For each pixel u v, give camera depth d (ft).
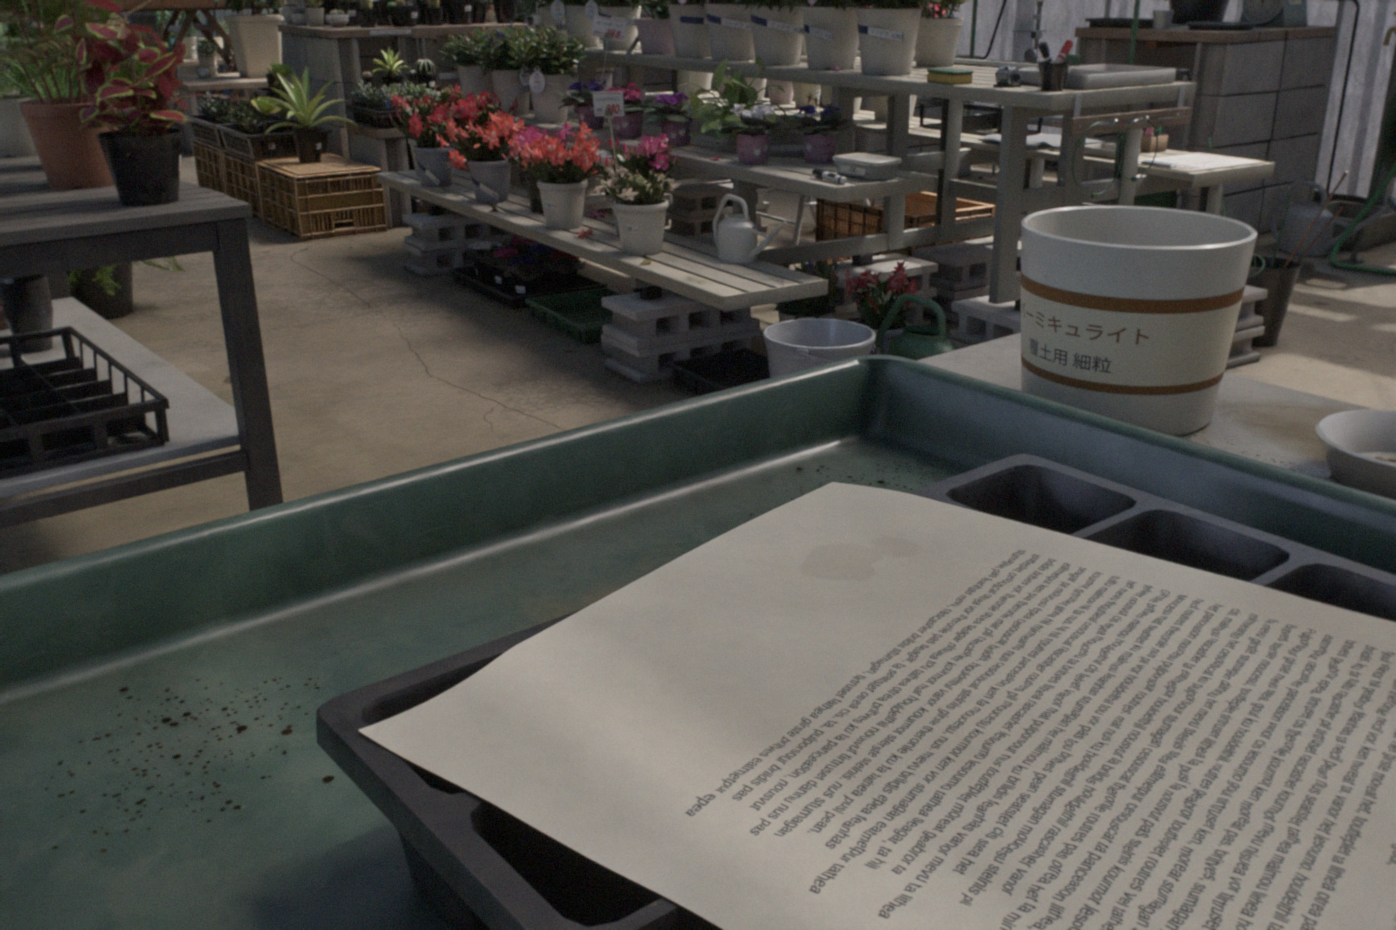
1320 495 1.556
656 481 1.859
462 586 1.604
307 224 17.105
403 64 32.141
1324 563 1.272
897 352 10.432
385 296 14.208
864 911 0.805
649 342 10.999
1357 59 17.585
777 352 9.558
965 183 12.580
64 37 6.472
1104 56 16.789
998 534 1.340
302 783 1.216
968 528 1.356
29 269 5.835
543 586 1.602
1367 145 17.767
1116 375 2.096
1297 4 16.544
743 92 12.029
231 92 32.258
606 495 1.807
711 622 1.163
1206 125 15.975
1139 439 1.741
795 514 1.397
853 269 12.327
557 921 0.801
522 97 15.364
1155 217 2.321
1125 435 1.756
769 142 11.403
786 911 0.807
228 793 1.202
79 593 1.381
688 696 1.044
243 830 1.150
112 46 6.107
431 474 1.626
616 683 1.063
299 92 17.402
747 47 13.302
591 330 12.247
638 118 13.212
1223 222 2.225
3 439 6.154
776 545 1.317
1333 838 0.870
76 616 1.386
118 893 1.072
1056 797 0.914
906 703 1.032
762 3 12.306
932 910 0.805
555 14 15.822
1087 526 1.485
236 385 6.644
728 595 1.213
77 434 6.681
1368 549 1.523
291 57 20.076
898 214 12.520
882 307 10.915
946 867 0.845
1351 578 1.255
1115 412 2.123
